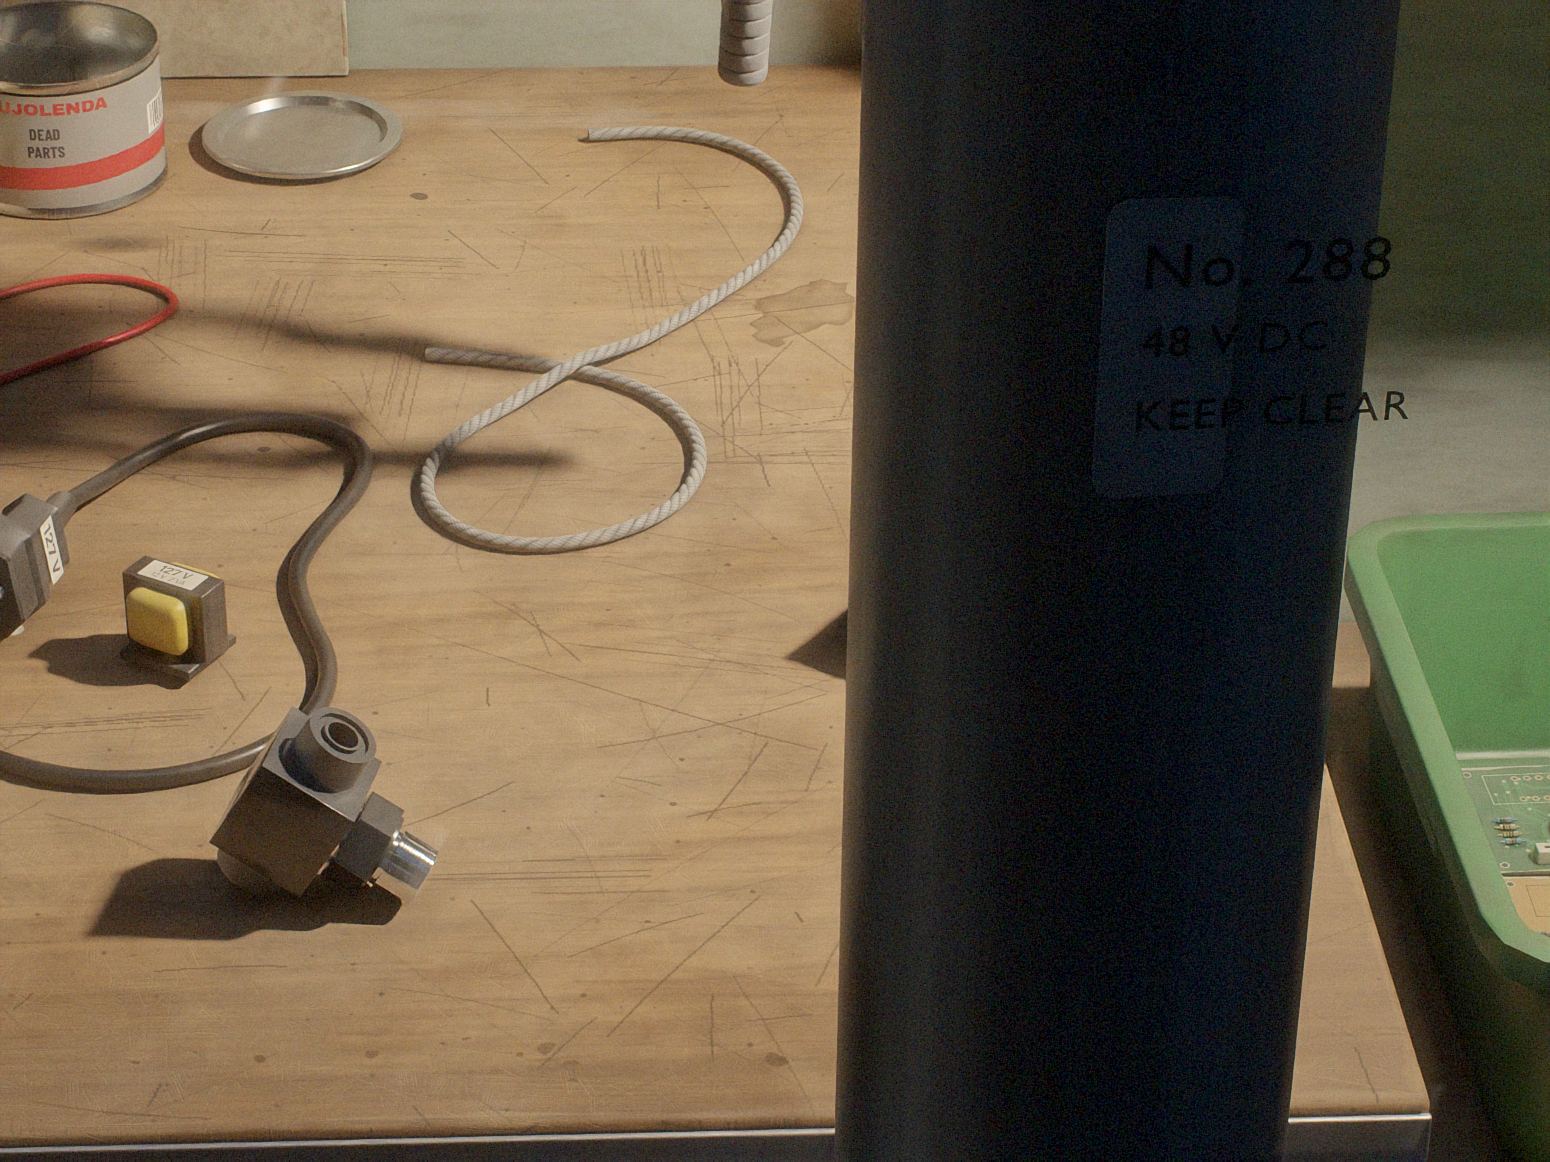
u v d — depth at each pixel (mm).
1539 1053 1413
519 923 1114
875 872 428
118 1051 1062
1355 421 404
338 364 1397
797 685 1221
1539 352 1713
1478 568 1635
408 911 1118
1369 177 386
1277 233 377
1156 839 410
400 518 1305
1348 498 410
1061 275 377
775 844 1148
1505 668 1658
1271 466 391
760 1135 1042
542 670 1227
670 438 1354
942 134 377
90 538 1292
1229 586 396
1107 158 370
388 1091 1049
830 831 1154
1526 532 1629
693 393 1381
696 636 1245
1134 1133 430
